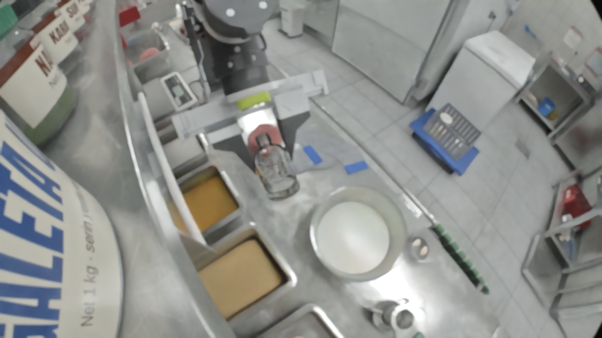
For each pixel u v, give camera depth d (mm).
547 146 1914
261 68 229
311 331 398
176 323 85
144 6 957
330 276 459
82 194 89
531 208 1481
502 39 1425
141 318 83
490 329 368
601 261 705
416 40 1481
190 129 238
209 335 84
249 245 463
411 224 519
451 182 1604
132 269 95
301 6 2223
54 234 53
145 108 336
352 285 449
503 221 1428
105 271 78
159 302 89
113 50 207
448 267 461
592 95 1176
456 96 1559
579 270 934
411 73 1709
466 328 380
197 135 589
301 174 581
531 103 2053
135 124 168
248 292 413
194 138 597
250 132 593
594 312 554
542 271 1108
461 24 1186
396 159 1694
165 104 625
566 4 1096
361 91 2075
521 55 1316
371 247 464
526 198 1535
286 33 2458
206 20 172
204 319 88
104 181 120
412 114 1957
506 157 1767
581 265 904
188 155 567
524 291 1117
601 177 831
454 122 1704
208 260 430
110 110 152
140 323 82
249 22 155
